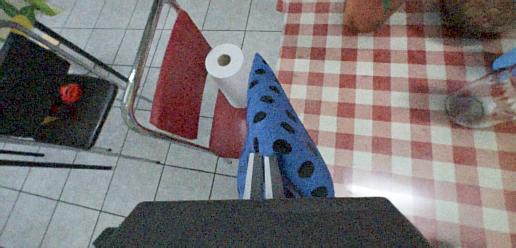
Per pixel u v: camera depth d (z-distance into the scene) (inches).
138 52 14.47
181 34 17.77
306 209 2.15
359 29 15.39
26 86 22.79
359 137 13.50
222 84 21.17
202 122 48.81
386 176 12.56
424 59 14.26
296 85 15.34
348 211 2.10
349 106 14.21
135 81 14.03
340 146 13.54
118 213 45.82
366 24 14.63
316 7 17.09
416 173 12.33
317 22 16.65
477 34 14.13
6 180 53.76
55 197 49.76
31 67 22.92
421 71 14.05
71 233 46.36
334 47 15.73
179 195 44.61
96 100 33.19
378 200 2.24
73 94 33.06
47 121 32.90
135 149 49.82
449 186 11.85
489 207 11.25
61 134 32.40
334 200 2.26
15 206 50.97
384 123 13.48
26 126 23.80
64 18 69.19
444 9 15.08
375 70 14.63
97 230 45.51
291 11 17.41
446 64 13.90
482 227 11.04
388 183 12.43
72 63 55.04
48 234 47.25
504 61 12.45
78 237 45.80
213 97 50.29
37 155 52.53
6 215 50.67
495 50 13.61
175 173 46.25
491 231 10.94
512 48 13.47
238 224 1.99
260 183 3.41
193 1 61.04
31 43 22.65
